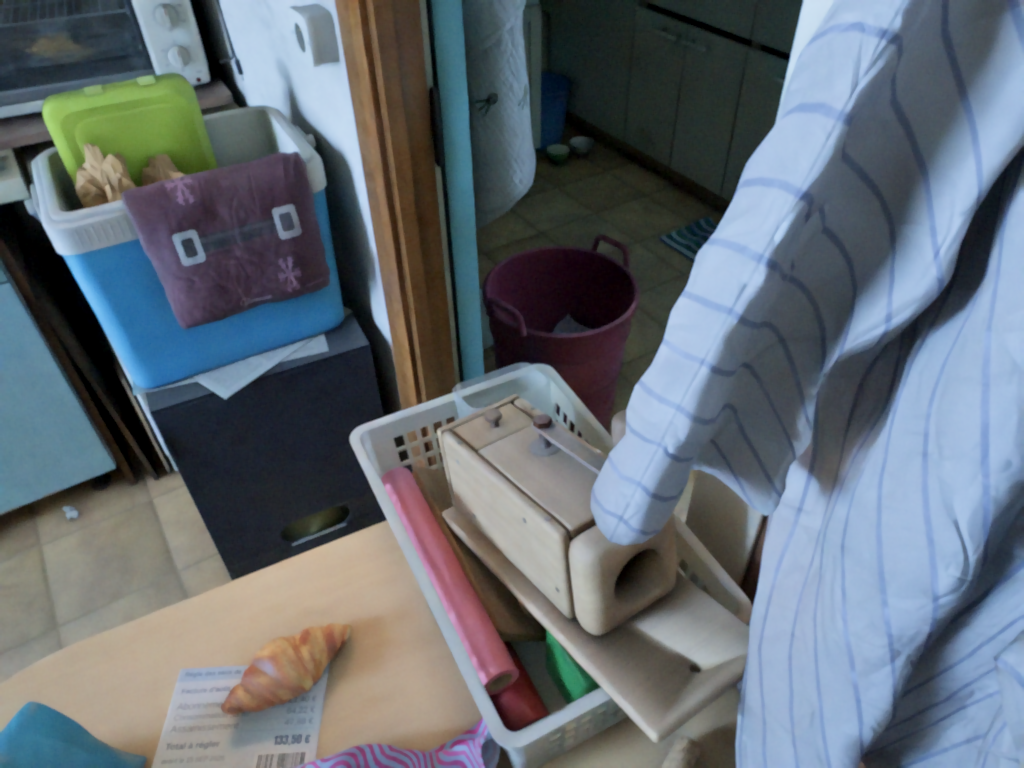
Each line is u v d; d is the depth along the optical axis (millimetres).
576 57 3230
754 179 280
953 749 536
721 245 293
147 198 1048
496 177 1152
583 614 611
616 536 384
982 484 342
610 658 606
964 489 345
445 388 1354
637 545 594
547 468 672
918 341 356
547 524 608
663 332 2374
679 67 2741
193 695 730
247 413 1308
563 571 615
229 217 1098
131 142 1151
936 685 494
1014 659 289
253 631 780
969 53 257
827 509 457
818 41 247
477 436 737
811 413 370
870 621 422
